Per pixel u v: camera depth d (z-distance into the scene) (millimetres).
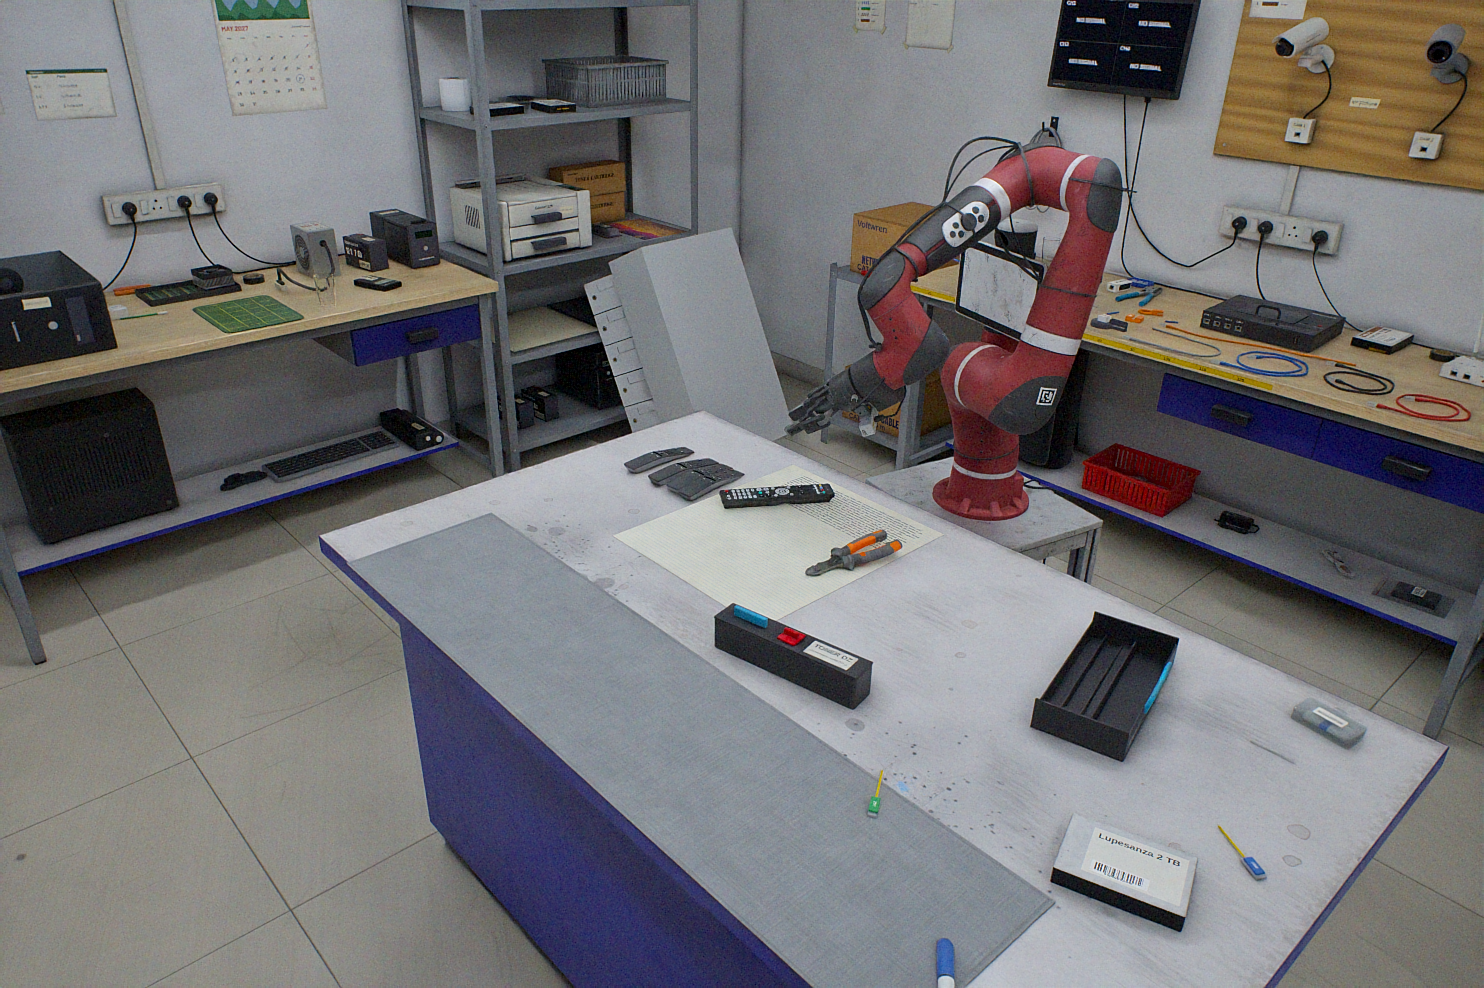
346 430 3873
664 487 2153
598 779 1386
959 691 1565
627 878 1601
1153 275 3425
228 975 1993
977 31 3638
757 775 1396
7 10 2804
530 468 2225
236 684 2782
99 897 2153
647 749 1439
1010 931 1177
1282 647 2992
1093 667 1615
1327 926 2126
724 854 1273
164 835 2306
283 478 3483
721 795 1362
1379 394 2551
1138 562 3406
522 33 3799
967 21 3655
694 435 2388
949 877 1245
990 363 2039
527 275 4162
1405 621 2830
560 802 1707
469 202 3670
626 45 4071
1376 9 2743
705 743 1452
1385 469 2502
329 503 3699
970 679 1592
